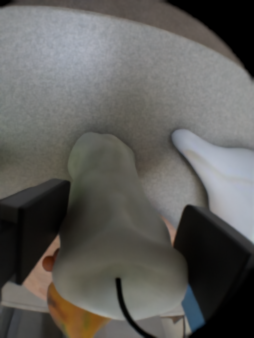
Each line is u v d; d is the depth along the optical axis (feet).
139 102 0.419
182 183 0.522
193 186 0.528
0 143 0.462
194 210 0.183
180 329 4.463
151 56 0.371
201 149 0.408
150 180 0.517
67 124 0.442
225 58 0.362
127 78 0.394
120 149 0.373
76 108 0.425
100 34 0.351
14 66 0.378
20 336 3.726
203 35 2.584
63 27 0.344
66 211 0.240
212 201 0.441
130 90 0.406
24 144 0.465
